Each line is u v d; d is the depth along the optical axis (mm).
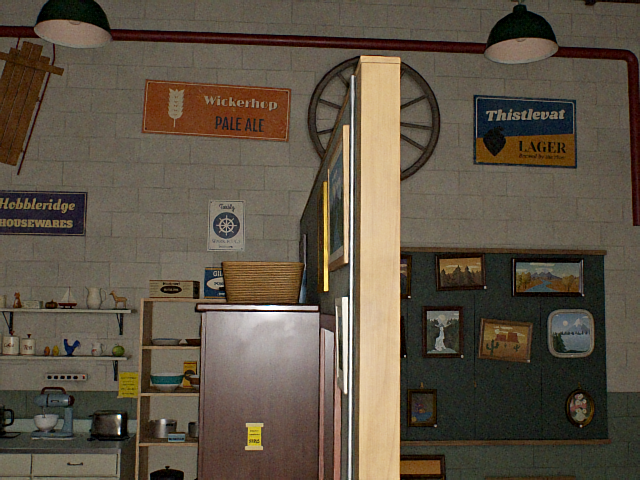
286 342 3289
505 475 5613
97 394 5445
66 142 5608
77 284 5512
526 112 5899
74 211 5560
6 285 5472
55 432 5198
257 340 3281
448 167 5814
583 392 5685
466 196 5802
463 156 5832
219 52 5765
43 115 5614
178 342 5295
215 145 5692
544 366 5701
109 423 5205
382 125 1892
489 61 5925
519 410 5654
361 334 1836
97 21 4552
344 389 2012
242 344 3274
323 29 5846
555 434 5657
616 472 5680
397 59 1916
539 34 4665
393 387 1829
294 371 3280
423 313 5633
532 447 5650
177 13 5770
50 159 5586
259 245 5642
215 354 3261
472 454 5610
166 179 5638
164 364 5490
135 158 5635
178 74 5724
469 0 5963
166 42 5741
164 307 5531
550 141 5891
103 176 5604
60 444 4927
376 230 1864
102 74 5679
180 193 5635
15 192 5540
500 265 5752
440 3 5941
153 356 5490
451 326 5658
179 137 5677
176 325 5525
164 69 5719
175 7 5774
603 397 5713
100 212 5576
